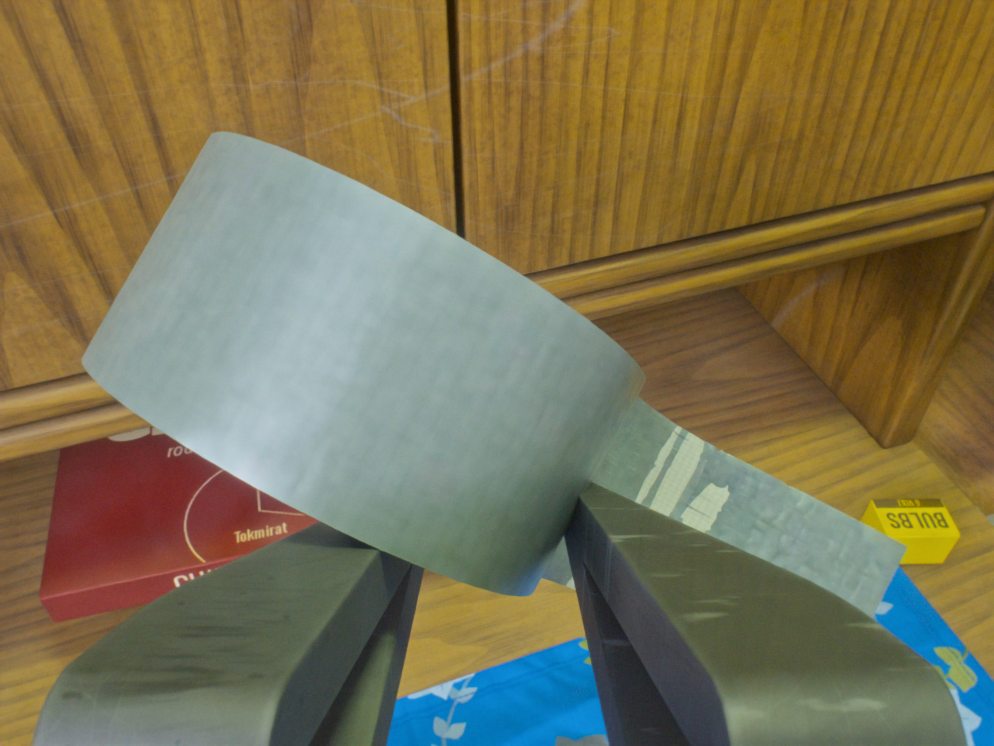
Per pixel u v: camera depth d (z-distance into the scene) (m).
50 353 0.273
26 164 0.232
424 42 0.248
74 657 0.411
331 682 0.085
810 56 0.299
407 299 0.103
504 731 0.383
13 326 0.262
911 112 0.333
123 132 0.235
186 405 0.104
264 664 0.074
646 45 0.274
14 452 0.292
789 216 0.355
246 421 0.102
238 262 0.106
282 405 0.102
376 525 0.104
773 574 0.094
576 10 0.258
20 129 0.226
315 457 0.102
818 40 0.296
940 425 0.547
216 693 0.070
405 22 0.242
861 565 0.165
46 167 0.234
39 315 0.263
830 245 0.370
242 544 0.380
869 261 0.478
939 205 0.375
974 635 0.416
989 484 0.511
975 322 0.622
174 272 0.111
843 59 0.305
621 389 0.124
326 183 0.105
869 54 0.307
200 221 0.112
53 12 0.211
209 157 0.119
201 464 0.415
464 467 0.107
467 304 0.105
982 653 0.409
